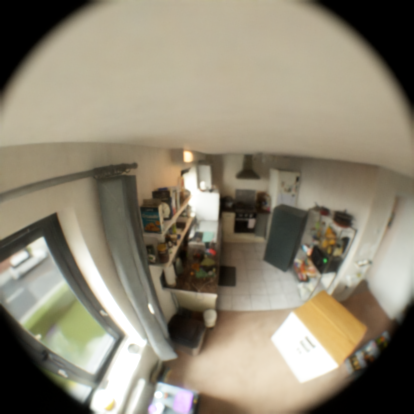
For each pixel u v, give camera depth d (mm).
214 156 3637
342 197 1571
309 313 1000
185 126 500
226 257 3206
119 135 520
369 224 1081
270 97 214
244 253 3313
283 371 850
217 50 103
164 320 953
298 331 944
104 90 154
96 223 603
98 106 204
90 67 91
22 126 130
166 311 1474
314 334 768
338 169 1634
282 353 1071
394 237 1127
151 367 880
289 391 581
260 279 2470
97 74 109
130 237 662
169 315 1561
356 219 1266
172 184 1723
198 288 1391
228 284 2415
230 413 484
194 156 2147
